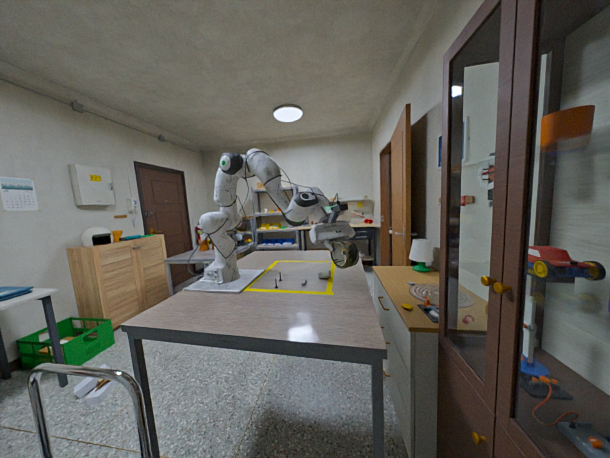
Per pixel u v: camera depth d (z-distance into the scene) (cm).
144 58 180.2
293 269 129.1
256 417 125.7
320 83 233.6
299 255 164.3
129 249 246.5
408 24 161.7
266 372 159.4
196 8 138.6
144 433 58.1
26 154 189.1
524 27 41.2
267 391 142.9
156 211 324.8
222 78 214.1
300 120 332.2
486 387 56.3
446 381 77.6
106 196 244.9
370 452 104.7
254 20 150.1
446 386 77.7
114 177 264.5
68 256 213.9
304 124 349.7
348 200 404.0
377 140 337.2
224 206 107.6
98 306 215.1
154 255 279.8
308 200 84.5
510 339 47.7
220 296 95.4
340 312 75.1
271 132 377.8
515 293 45.8
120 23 146.1
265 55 185.4
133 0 131.0
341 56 192.5
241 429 119.3
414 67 180.1
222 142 417.0
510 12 44.2
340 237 84.0
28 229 188.5
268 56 186.8
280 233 436.6
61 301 208.9
